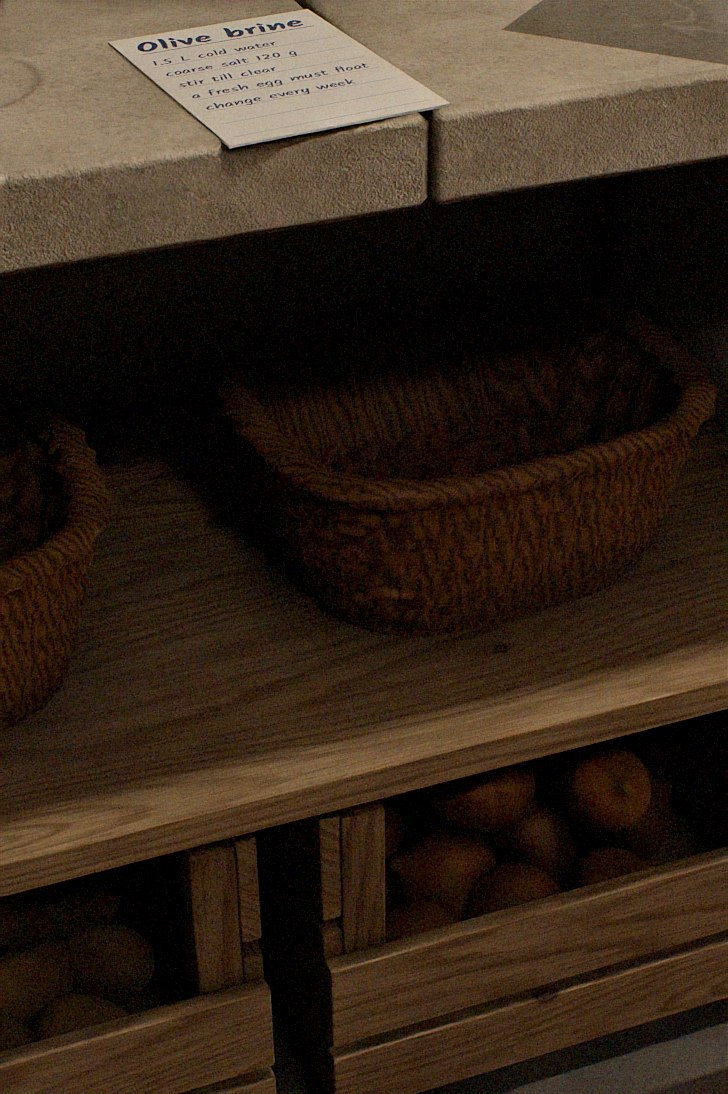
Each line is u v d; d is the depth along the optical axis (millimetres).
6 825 1030
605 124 835
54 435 1134
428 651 1159
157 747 1085
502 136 819
